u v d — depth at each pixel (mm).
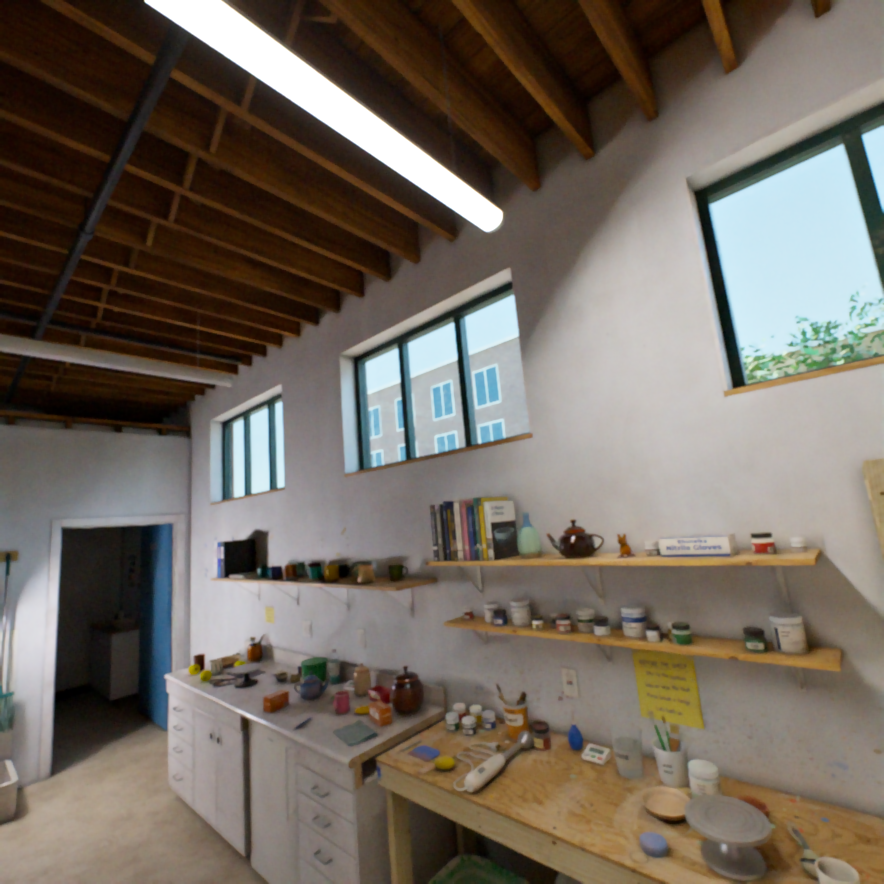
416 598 2615
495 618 2073
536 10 1693
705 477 1673
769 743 1493
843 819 1309
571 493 2022
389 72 1882
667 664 1714
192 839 2874
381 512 2868
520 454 2213
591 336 2008
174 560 4836
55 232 2359
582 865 1299
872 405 1382
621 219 1951
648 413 1824
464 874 2006
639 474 1831
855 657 1369
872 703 1337
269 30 1494
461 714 2182
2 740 3652
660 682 1726
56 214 2143
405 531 2712
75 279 2644
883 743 1315
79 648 6100
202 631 4577
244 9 1434
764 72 1629
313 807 2134
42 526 4067
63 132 1735
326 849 2048
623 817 1406
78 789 3590
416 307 2778
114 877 2590
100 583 6389
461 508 2134
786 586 1493
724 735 1578
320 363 3451
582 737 1839
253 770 2579
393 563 2763
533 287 2226
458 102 1787
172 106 1795
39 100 1695
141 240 2402
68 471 4271
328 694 2750
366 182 2122
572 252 2097
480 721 2141
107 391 4762
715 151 1721
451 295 2590
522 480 2195
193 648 4702
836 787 1376
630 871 1213
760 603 1536
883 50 1415
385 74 1889
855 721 1359
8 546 3882
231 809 2670
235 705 2695
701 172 1765
